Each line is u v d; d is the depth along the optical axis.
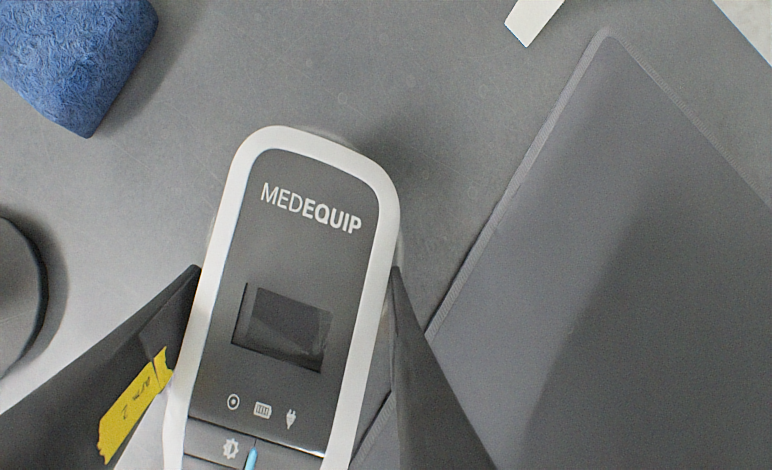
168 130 0.159
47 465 0.064
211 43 0.165
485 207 0.175
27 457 0.061
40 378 0.144
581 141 0.182
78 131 0.144
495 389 0.165
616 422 0.171
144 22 0.150
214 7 0.167
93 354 0.080
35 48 0.132
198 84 0.163
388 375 0.162
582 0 0.193
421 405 0.071
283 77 0.168
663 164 0.187
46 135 0.152
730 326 0.184
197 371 0.099
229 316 0.102
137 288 0.152
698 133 0.192
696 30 0.201
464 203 0.174
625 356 0.175
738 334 0.184
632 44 0.195
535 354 0.169
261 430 0.100
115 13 0.138
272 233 0.105
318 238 0.107
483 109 0.180
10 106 0.152
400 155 0.172
